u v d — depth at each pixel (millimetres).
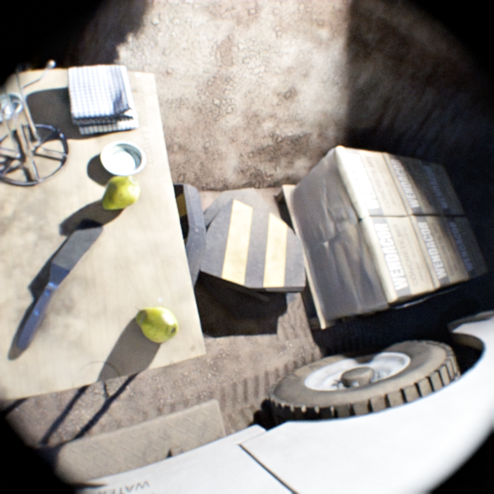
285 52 1252
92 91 555
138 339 490
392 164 1417
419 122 2000
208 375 1250
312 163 1856
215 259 1142
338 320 1646
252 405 1278
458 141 2367
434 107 1929
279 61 1276
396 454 429
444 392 602
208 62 1155
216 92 1272
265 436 674
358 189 1216
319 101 1509
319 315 1460
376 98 1663
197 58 1124
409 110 1847
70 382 421
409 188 1404
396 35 1281
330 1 1063
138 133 639
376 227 1175
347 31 1217
